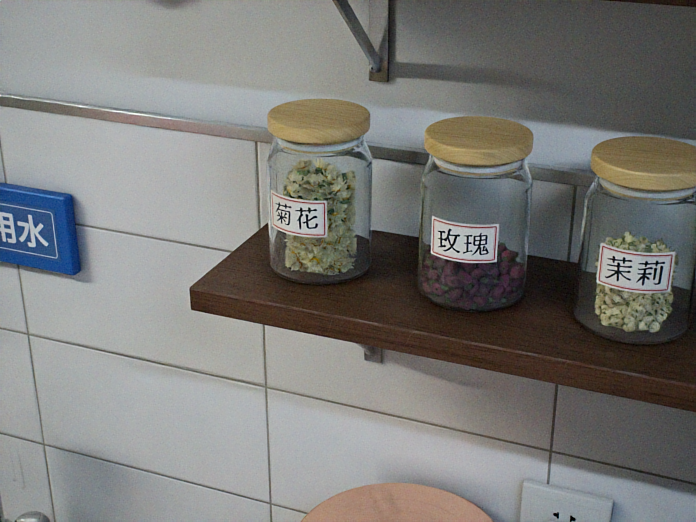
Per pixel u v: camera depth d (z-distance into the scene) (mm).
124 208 1110
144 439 1232
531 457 1041
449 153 808
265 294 886
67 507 1329
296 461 1158
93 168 1105
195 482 1228
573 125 903
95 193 1117
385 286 899
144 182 1087
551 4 870
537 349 805
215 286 899
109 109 1067
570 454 1023
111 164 1094
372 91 960
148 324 1161
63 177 1124
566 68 886
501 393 1025
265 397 1139
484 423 1046
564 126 906
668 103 866
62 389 1251
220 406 1168
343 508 1057
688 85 855
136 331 1171
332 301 875
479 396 1036
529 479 1052
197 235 1088
